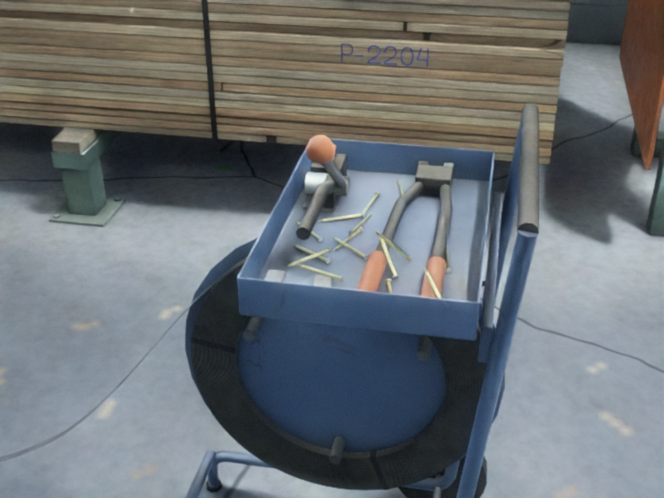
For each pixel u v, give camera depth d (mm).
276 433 1816
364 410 1769
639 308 2647
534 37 2603
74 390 2339
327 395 1768
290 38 2745
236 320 1691
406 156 1578
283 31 2746
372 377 1723
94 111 3003
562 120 3862
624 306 2657
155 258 2902
